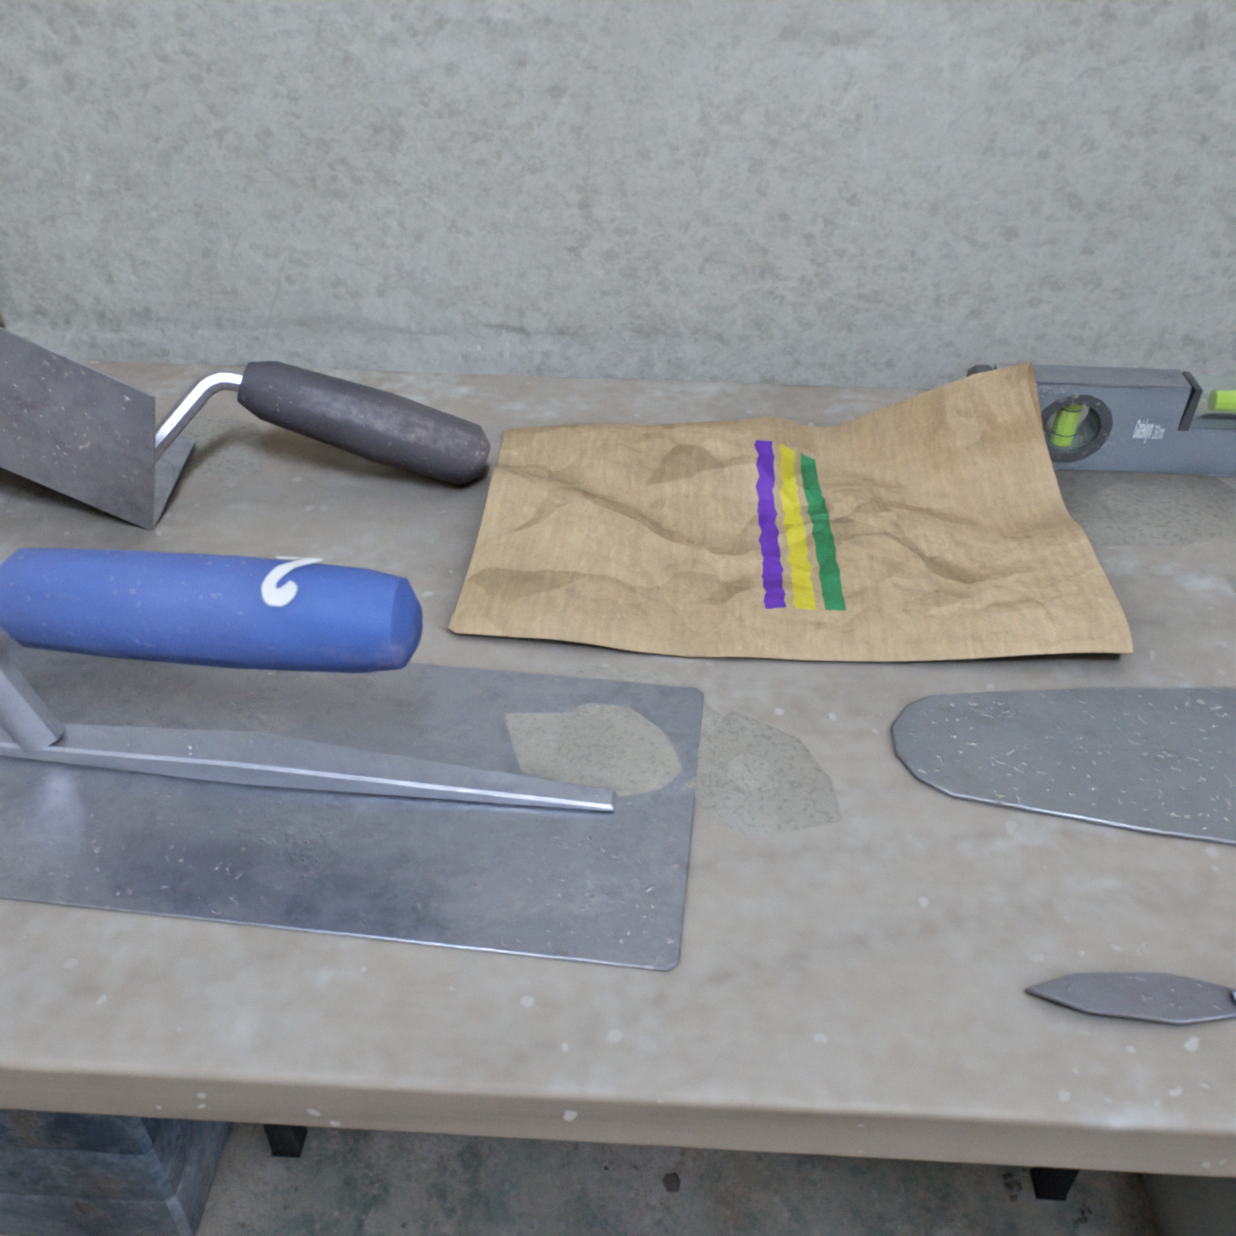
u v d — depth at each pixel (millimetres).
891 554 476
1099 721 412
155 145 592
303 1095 310
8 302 649
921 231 599
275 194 604
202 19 554
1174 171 574
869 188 587
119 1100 316
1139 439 534
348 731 405
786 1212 1025
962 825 376
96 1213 964
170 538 495
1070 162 574
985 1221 1021
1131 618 460
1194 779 390
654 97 565
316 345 655
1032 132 566
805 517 508
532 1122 312
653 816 376
